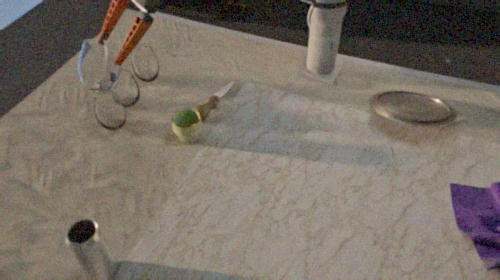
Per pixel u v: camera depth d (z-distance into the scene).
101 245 0.962
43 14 3.121
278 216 1.153
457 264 1.066
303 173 1.244
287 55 1.601
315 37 1.415
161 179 1.240
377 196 1.191
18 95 2.588
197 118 1.323
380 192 1.199
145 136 1.348
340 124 1.368
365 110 1.408
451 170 1.246
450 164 1.260
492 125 1.356
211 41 1.663
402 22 3.013
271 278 1.043
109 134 1.356
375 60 2.759
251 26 3.026
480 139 1.319
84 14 3.126
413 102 1.383
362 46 2.855
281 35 2.953
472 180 1.223
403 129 1.350
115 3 1.004
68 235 0.962
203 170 1.257
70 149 1.319
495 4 2.999
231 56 1.603
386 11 3.103
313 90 1.475
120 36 1.686
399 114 1.303
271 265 1.064
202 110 1.354
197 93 1.474
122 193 1.211
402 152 1.291
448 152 1.289
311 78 1.503
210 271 1.057
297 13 3.117
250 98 1.453
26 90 2.616
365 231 1.122
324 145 1.312
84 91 1.485
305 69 1.520
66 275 1.063
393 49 2.826
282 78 1.518
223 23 3.053
